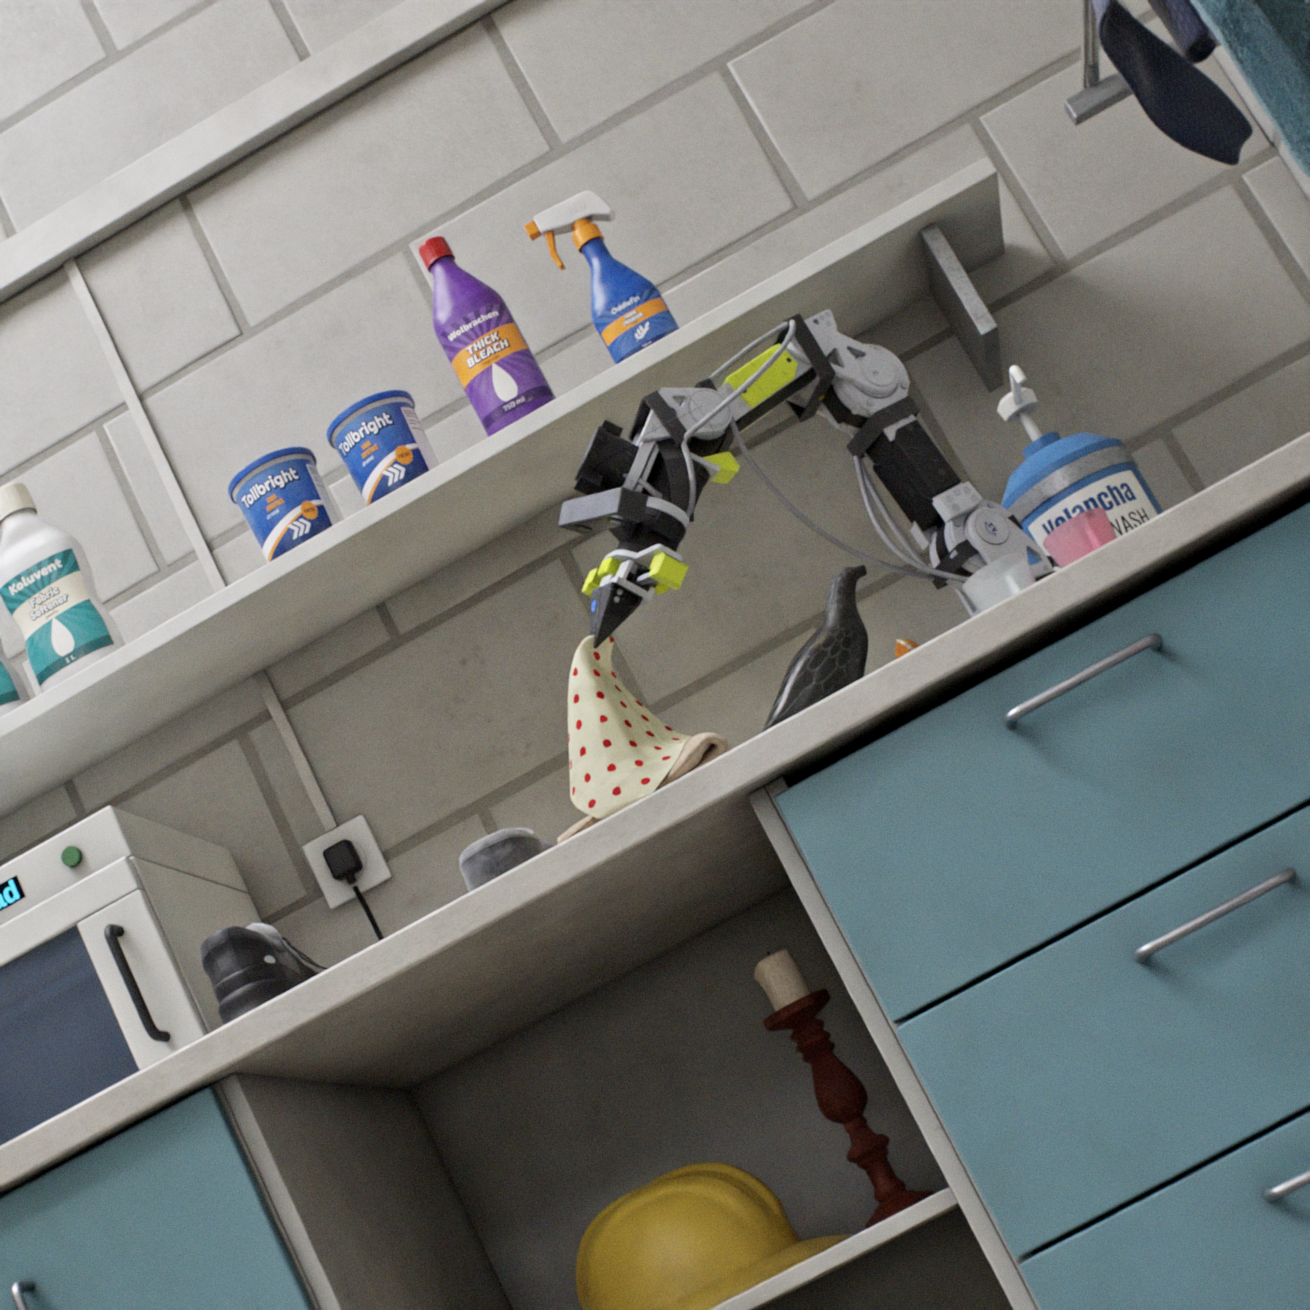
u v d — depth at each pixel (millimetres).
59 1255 2119
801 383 2382
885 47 2811
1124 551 1997
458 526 2714
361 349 2899
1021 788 1995
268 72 3003
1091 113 2010
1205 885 1944
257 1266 2074
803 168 2806
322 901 2778
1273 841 1938
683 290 2813
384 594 2803
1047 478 2430
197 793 2841
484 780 2759
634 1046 2644
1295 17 1678
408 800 2776
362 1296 2145
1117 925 1955
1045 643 2081
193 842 2666
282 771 2821
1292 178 2665
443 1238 2502
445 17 2923
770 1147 2588
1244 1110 1903
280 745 2827
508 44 2931
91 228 2986
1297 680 1957
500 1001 2439
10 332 3021
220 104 3011
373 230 2926
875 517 2360
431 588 2818
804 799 2038
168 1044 2367
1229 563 1989
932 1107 1984
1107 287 2693
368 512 2593
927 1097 1986
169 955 2387
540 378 2618
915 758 2021
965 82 2779
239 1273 2077
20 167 3064
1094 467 2422
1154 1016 1934
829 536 2297
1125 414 2660
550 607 2780
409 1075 2598
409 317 2892
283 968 2239
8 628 2942
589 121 2884
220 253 2971
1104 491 2415
